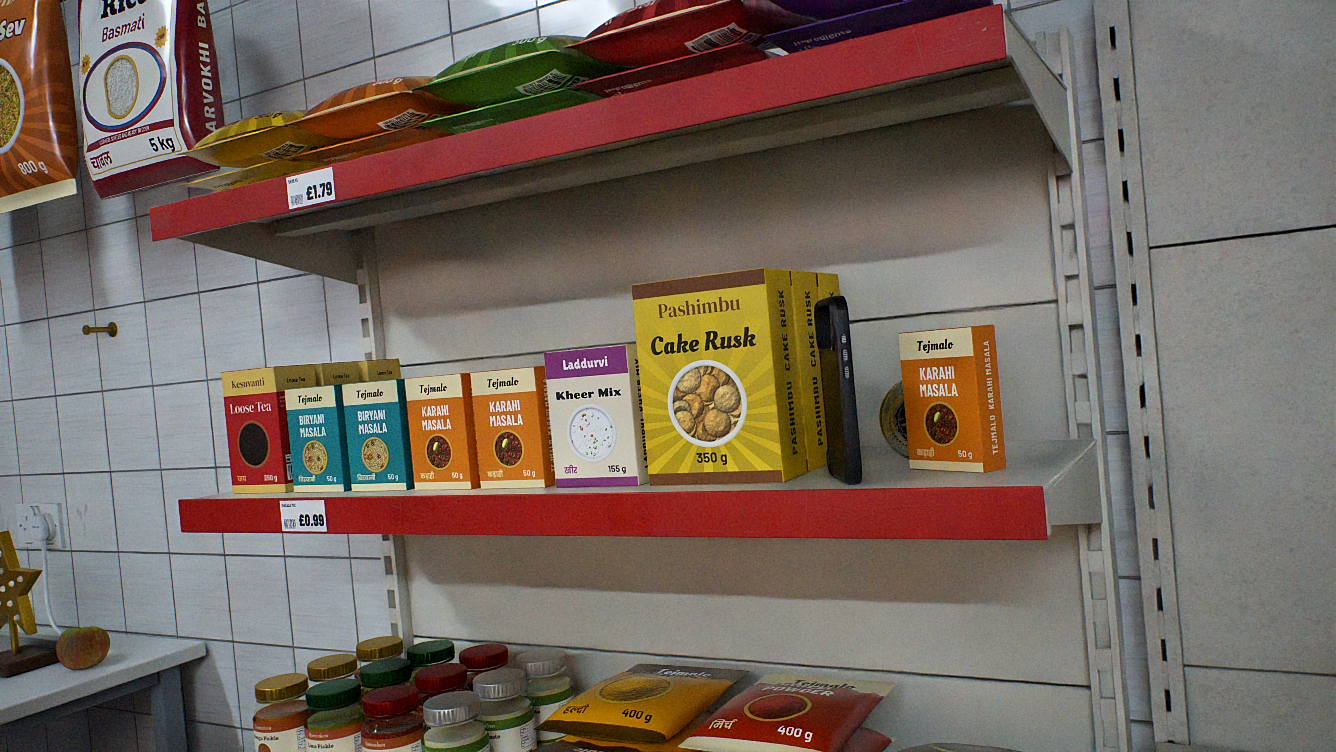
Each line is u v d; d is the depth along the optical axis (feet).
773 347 2.945
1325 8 3.015
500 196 4.342
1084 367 3.342
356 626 5.252
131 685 5.536
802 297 3.188
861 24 2.761
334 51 5.091
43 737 6.728
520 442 3.380
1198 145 3.197
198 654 5.759
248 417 4.025
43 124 5.073
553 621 4.533
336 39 5.079
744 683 4.088
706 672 3.899
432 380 3.548
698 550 4.155
